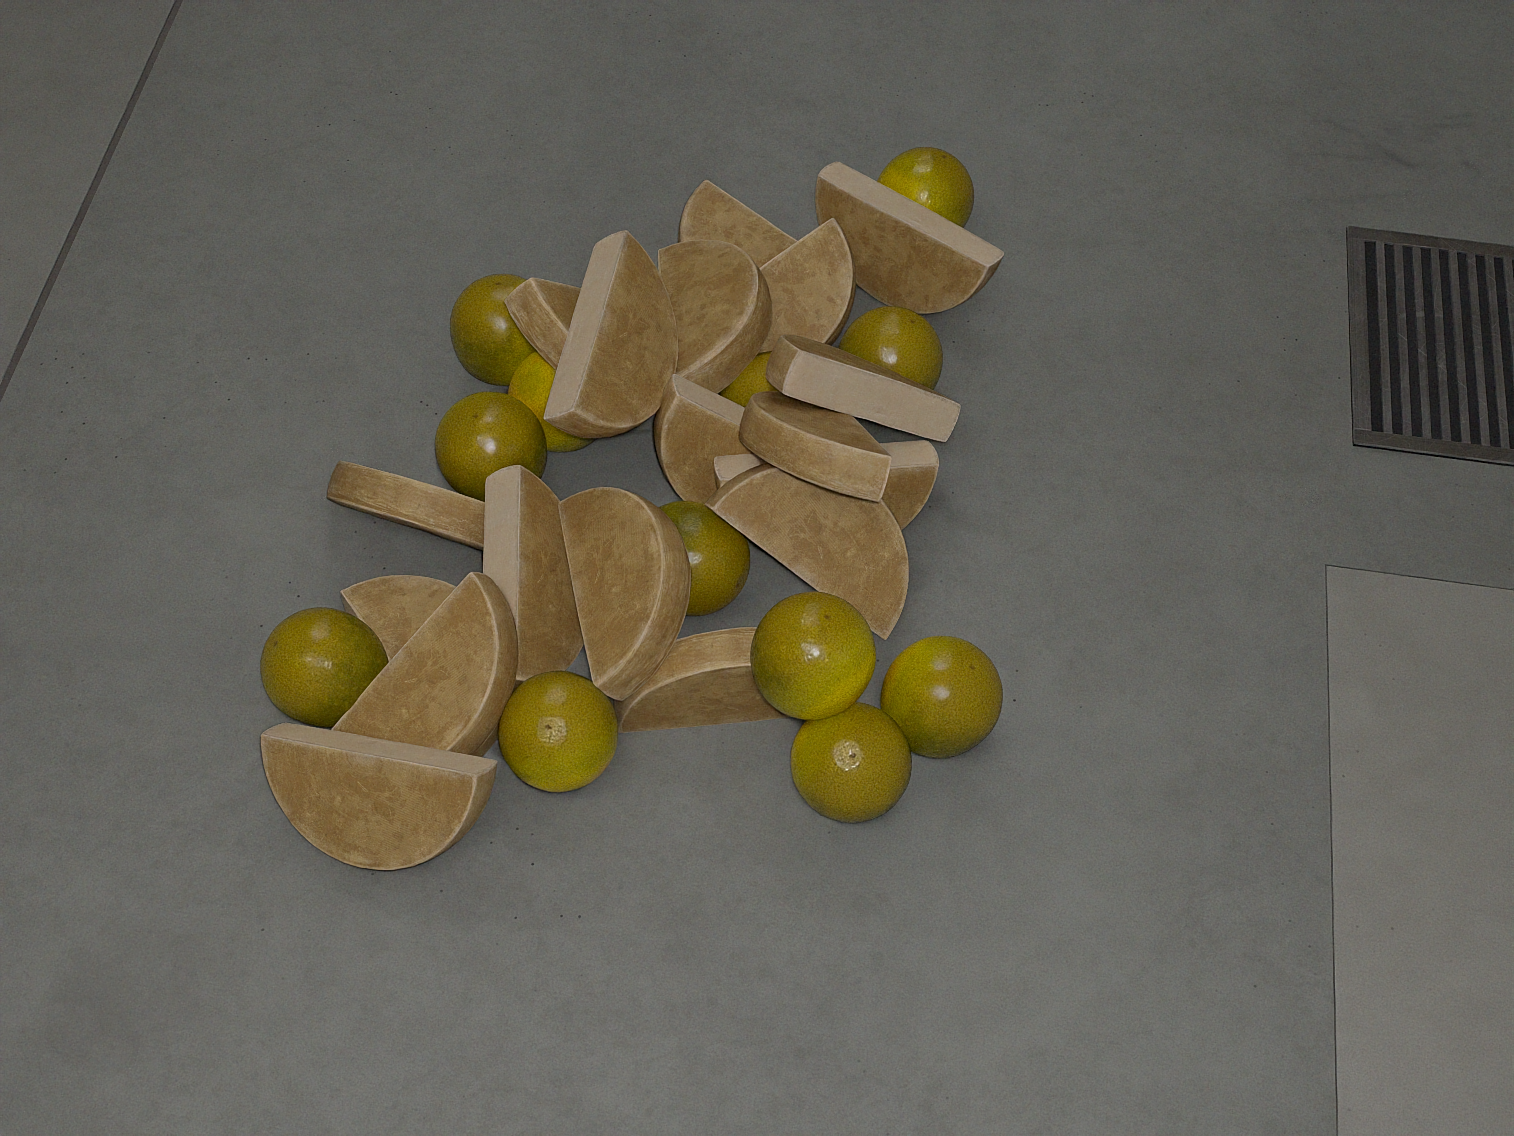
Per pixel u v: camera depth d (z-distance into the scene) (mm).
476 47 1520
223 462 1295
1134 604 1253
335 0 1545
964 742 1145
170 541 1260
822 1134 1060
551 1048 1082
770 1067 1080
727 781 1176
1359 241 1427
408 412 1322
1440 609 1258
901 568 1206
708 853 1150
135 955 1106
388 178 1441
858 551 1198
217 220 1413
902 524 1247
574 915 1126
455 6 1544
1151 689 1219
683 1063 1080
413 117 1476
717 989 1104
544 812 1161
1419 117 1505
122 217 1412
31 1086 1063
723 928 1124
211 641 1220
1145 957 1121
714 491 1243
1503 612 1258
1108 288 1401
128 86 1486
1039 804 1173
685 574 1157
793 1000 1102
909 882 1143
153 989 1095
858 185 1354
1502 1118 1075
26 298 1368
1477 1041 1099
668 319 1239
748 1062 1081
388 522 1273
